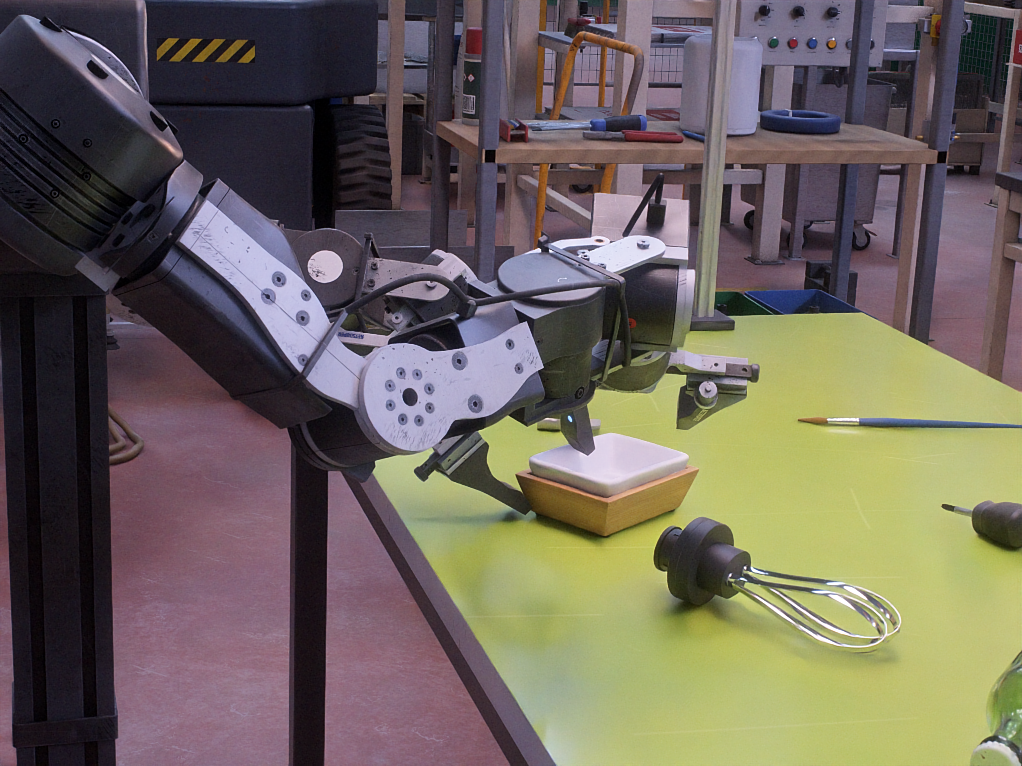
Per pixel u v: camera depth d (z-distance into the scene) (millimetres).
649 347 1100
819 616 1228
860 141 3136
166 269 866
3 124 826
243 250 888
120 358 4909
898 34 6625
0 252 956
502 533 1386
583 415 1422
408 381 928
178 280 869
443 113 3163
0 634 3094
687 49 3120
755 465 1582
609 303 1065
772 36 4991
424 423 930
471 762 2710
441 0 3108
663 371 1163
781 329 2096
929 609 1271
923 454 1635
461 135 2992
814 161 3009
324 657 2071
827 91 6635
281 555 3515
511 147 2874
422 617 3244
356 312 1287
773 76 6402
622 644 1189
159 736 2750
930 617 1257
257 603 3275
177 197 867
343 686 2950
